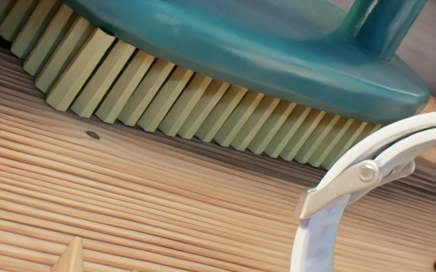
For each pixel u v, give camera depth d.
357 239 0.280
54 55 0.234
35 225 0.188
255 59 0.248
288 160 0.296
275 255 0.240
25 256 0.178
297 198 0.278
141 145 0.245
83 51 0.228
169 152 0.251
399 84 0.303
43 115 0.227
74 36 0.231
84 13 0.225
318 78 0.267
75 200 0.204
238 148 0.279
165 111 0.252
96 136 0.234
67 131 0.227
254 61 0.248
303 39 0.277
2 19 0.250
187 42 0.234
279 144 0.289
